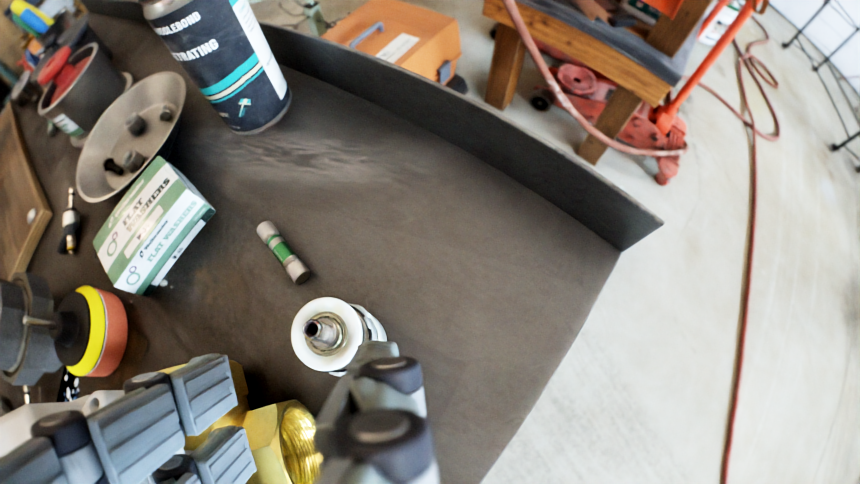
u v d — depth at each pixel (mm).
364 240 233
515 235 236
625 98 855
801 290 1158
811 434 1030
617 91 851
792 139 1349
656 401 1057
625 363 1079
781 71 1503
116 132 234
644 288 1129
